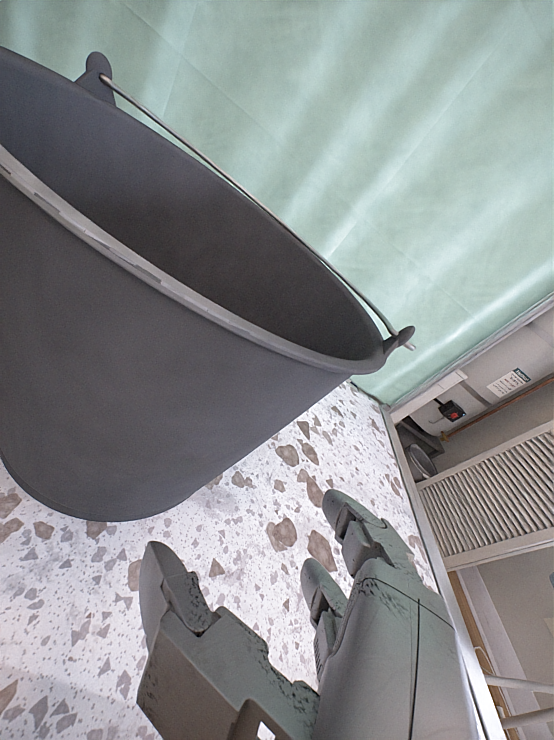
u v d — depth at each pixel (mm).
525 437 1531
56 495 211
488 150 519
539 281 632
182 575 112
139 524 263
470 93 485
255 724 76
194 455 164
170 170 265
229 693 76
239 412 135
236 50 512
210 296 368
